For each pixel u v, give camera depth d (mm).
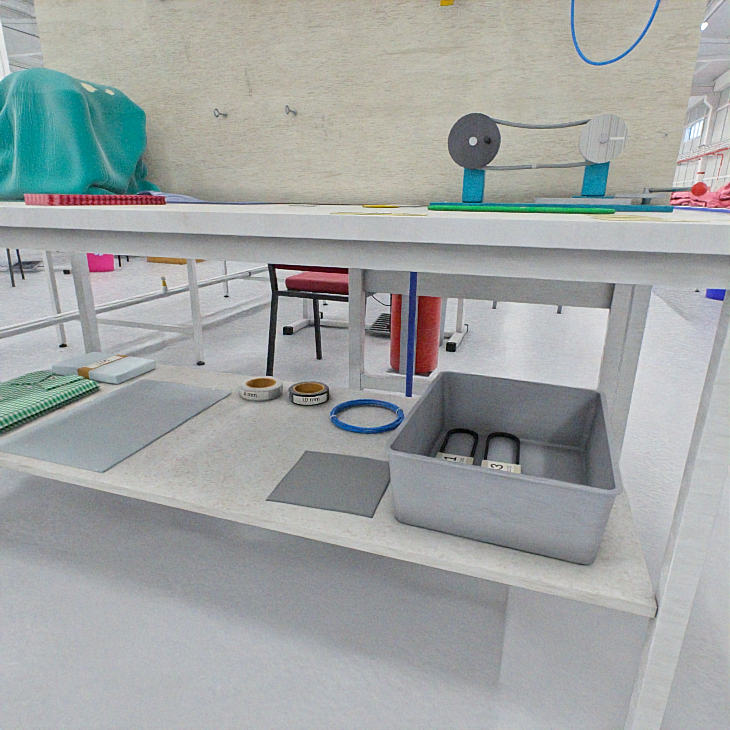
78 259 1606
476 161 1037
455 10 1107
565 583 733
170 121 1397
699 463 614
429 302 1536
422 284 1481
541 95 1102
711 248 523
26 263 5632
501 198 1188
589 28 1041
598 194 1027
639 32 1018
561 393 1103
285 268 2157
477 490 782
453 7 1106
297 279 2206
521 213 793
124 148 1302
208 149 1385
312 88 1251
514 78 1109
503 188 1180
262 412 1297
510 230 579
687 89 1020
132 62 1382
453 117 1170
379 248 670
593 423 1070
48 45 1448
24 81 1180
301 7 1205
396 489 837
